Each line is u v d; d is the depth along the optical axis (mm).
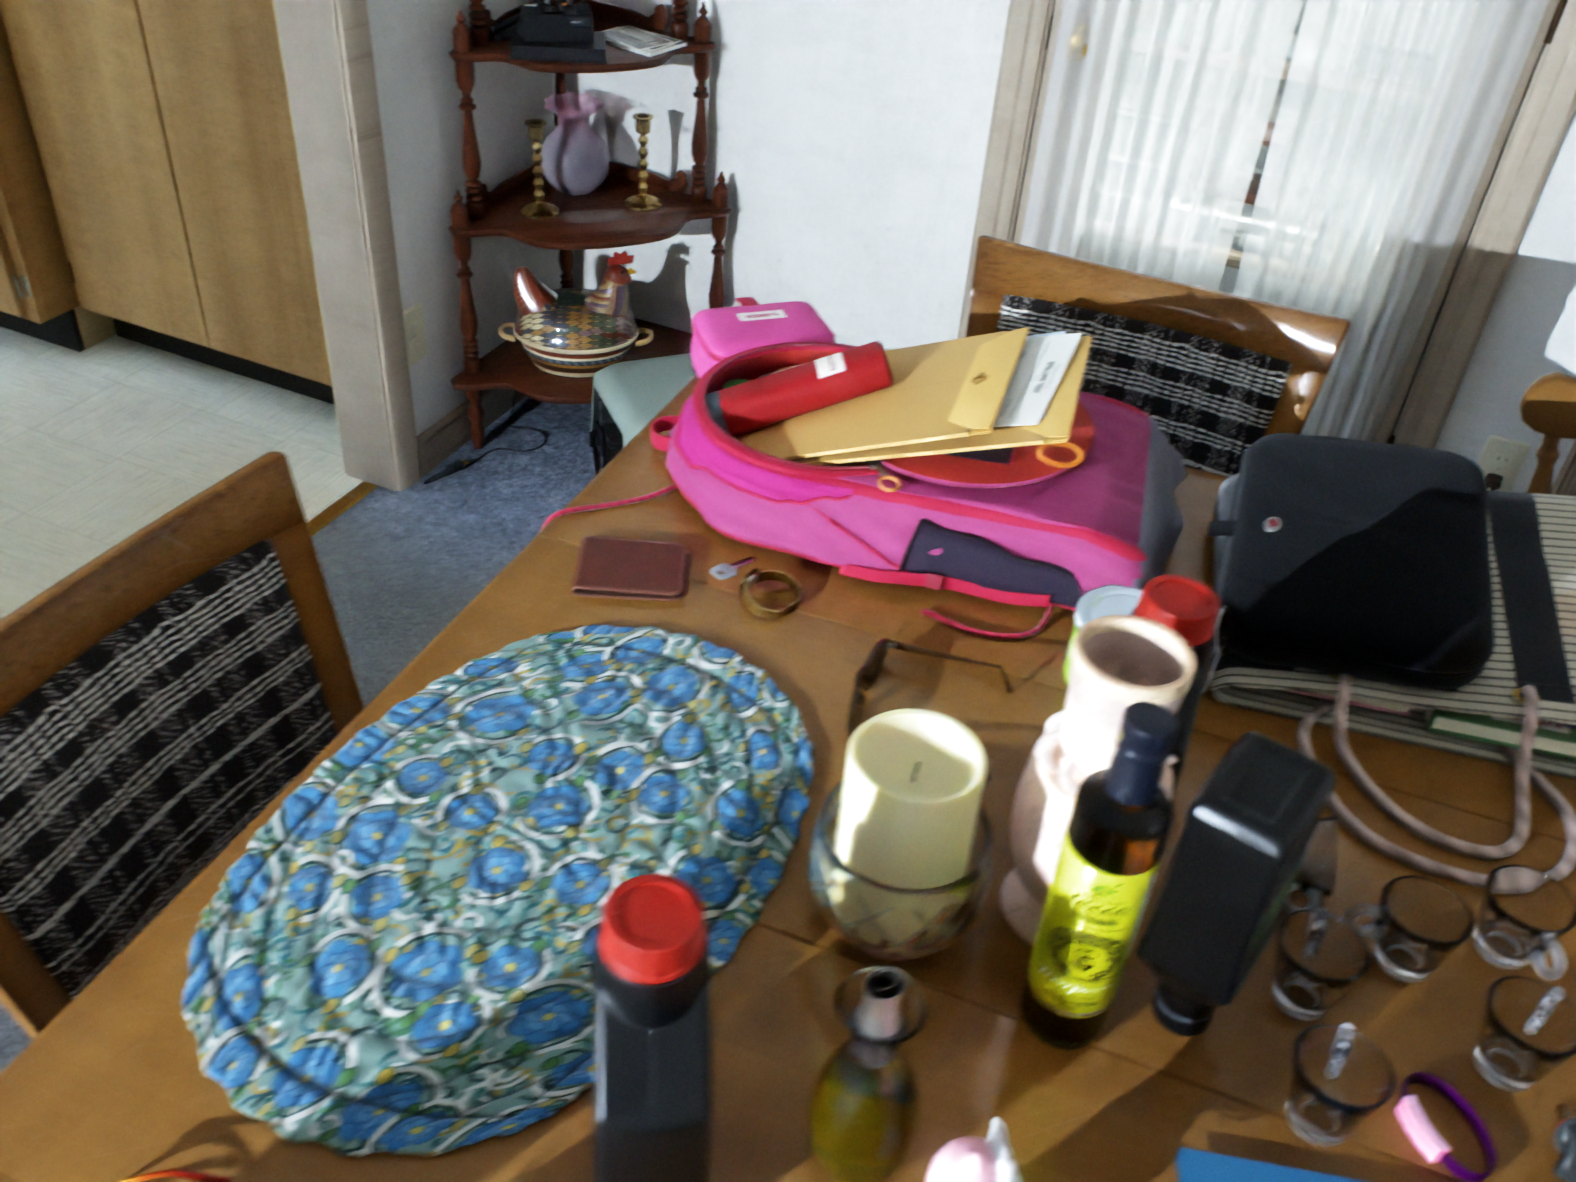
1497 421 2482
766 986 1013
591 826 1116
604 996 800
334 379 2706
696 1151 806
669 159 2877
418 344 2720
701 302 3033
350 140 2379
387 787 1135
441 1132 899
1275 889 869
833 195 2769
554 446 2984
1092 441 1450
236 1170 877
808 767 1186
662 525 1469
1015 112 2522
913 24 2526
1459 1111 973
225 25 2506
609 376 2679
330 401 3055
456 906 1045
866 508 1398
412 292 2661
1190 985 934
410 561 2624
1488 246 2324
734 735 1214
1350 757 1235
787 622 1352
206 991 970
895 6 2522
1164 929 925
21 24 2706
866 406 1481
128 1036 946
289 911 1029
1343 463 1416
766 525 1417
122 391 3037
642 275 3059
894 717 1001
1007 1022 1003
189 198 2770
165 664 1222
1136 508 1422
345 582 2560
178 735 1240
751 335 1664
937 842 956
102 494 2727
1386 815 1199
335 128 2378
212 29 2523
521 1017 972
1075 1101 956
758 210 2856
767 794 1160
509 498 2815
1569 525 1409
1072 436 1456
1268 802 868
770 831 1128
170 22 2554
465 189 2720
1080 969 931
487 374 2846
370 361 2640
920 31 2528
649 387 2648
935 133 2617
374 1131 896
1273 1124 954
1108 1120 946
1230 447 1803
